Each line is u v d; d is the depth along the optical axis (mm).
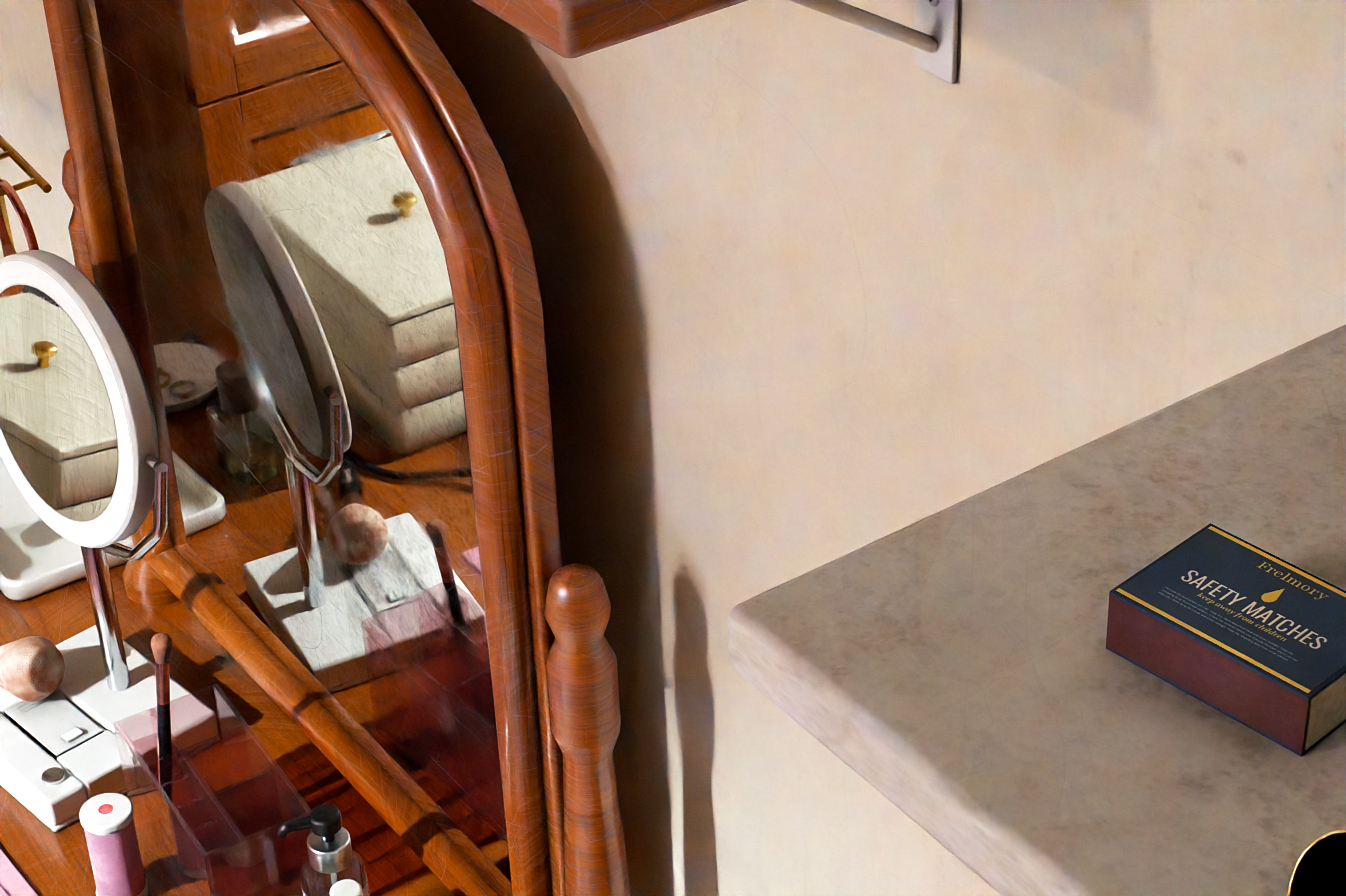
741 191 1100
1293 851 571
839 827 1225
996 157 947
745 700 1259
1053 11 893
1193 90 849
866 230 1033
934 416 1039
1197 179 862
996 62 928
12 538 1819
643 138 1153
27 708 1638
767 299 1113
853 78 1004
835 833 1231
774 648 638
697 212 1136
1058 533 670
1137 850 573
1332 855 541
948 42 941
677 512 1250
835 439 1107
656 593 1298
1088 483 688
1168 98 860
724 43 1071
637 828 1417
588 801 1284
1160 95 863
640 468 1266
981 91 941
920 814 605
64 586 1782
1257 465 692
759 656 644
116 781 1594
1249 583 622
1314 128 810
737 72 1071
